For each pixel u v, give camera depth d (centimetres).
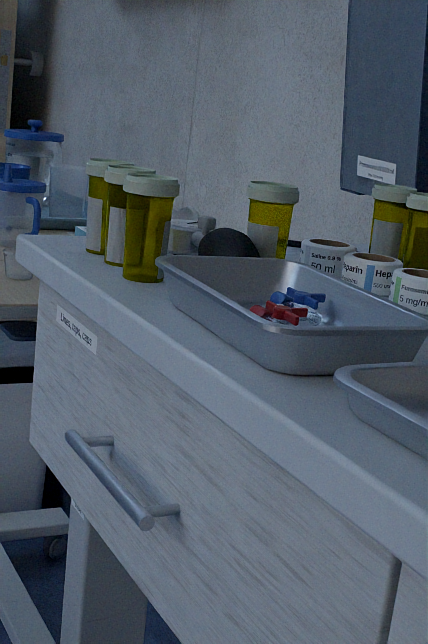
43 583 195.7
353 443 46.0
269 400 51.0
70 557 125.8
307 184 129.4
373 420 47.5
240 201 146.2
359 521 42.7
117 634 126.7
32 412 96.0
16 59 227.0
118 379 74.7
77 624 123.9
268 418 49.8
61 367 87.4
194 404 62.6
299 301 67.7
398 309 61.9
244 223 145.2
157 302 70.5
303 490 50.9
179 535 65.0
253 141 142.4
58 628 180.4
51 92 229.8
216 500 60.0
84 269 79.4
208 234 79.6
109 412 76.6
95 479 79.8
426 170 94.5
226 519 58.9
